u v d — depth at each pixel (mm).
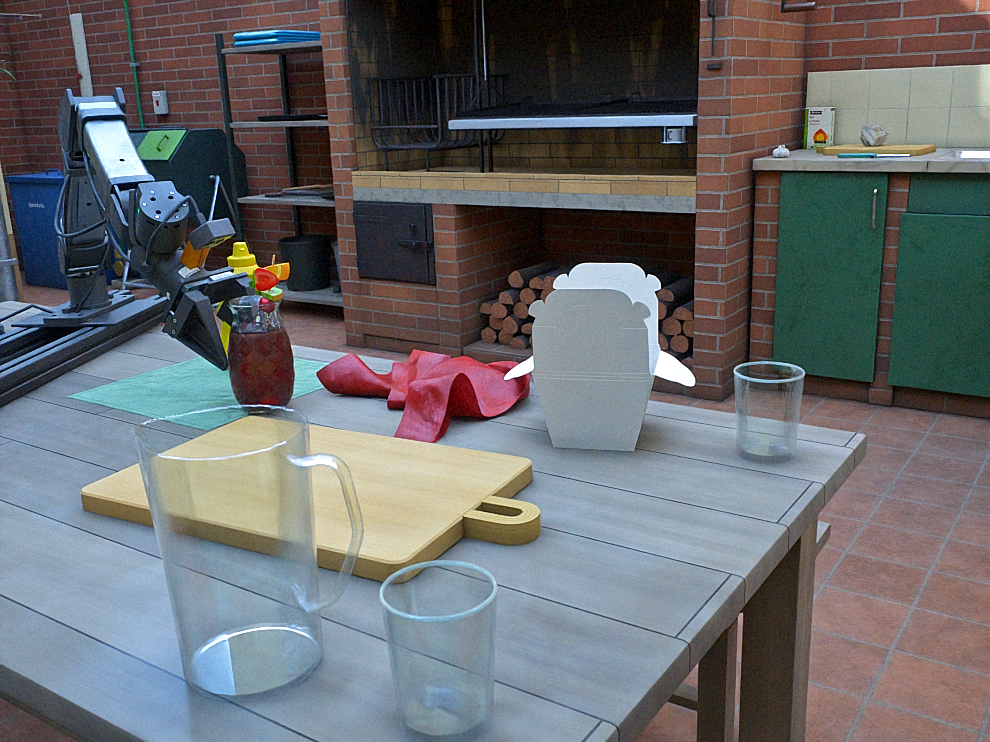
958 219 3189
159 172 5386
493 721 629
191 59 5928
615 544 867
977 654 1980
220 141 5579
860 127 3843
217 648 725
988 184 3138
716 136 3376
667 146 4205
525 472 996
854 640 2046
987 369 3253
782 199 3499
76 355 1539
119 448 1160
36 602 804
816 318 3537
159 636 745
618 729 621
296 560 856
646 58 4159
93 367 1528
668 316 3931
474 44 4626
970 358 3275
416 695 659
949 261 3236
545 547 866
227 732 628
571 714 633
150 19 6047
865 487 2811
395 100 4534
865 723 1781
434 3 4680
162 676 692
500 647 712
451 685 669
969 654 1981
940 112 3670
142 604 794
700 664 1440
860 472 2920
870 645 2026
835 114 3884
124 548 896
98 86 6501
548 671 681
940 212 3239
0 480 1073
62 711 678
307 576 830
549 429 1101
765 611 1130
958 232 3199
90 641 741
